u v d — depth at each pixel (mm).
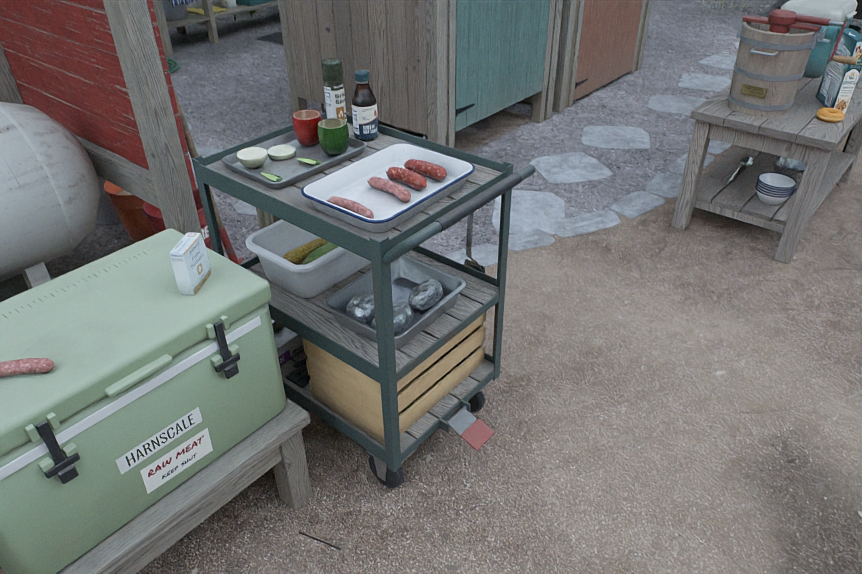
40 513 1280
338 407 1900
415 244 1349
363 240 1418
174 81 5107
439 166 1667
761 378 2331
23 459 1208
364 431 1864
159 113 2137
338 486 1967
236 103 4690
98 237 3175
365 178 1699
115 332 1375
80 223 2478
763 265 2922
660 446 2081
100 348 1333
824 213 3302
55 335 1369
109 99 2432
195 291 1481
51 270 2942
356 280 1847
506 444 2094
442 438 2117
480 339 2019
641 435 2119
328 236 1496
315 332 1736
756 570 1735
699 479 1976
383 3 3348
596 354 2444
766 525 1845
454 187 1620
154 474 1469
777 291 2760
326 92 1901
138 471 1432
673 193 3480
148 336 1363
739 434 2119
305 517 1880
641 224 3228
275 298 1893
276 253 1999
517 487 1958
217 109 4594
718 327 2567
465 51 3442
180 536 1579
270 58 5587
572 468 2014
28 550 1290
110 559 1400
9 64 2907
